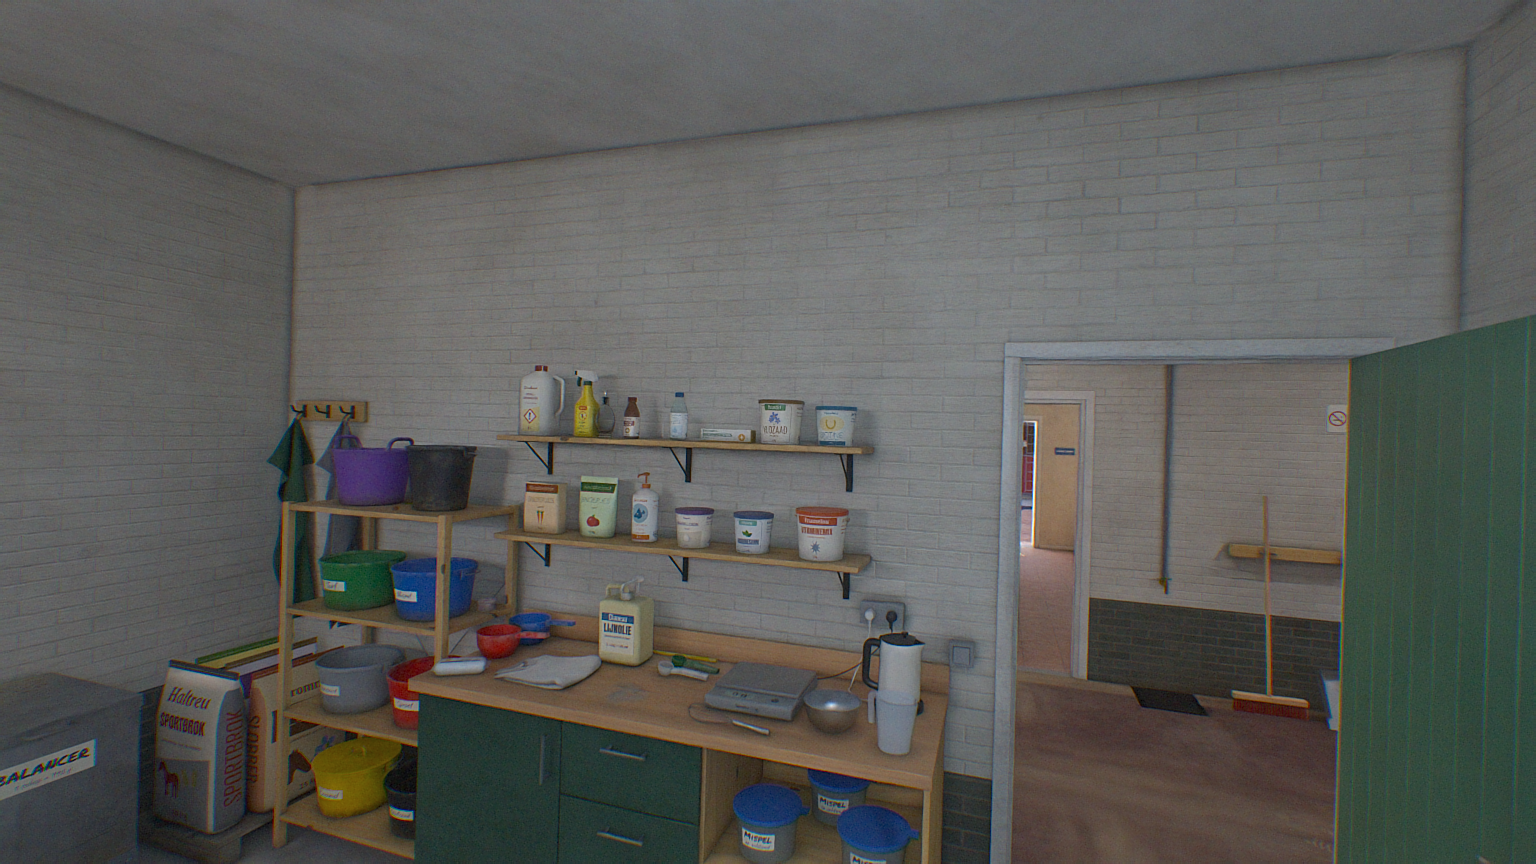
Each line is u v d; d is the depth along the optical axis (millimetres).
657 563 2766
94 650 2724
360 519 3283
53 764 2172
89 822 2264
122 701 2331
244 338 3232
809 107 2428
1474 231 1894
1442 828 1525
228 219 3151
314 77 2317
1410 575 1679
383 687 2889
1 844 2063
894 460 2462
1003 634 2323
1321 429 4635
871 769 1848
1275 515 4715
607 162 2860
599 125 2624
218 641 3160
